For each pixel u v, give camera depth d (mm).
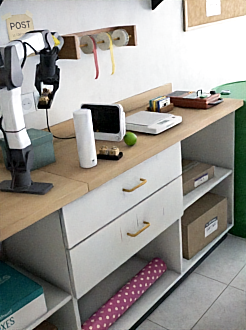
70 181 1421
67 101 1907
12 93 1267
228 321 1945
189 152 2562
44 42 1417
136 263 2259
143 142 1731
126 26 2010
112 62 1892
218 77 2996
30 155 1359
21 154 1335
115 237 1609
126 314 1901
